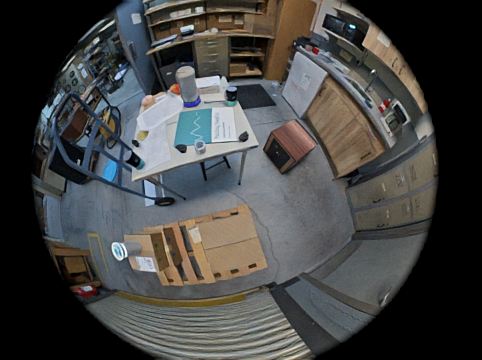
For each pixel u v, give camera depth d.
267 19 0.793
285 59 1.492
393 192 0.511
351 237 1.031
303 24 0.767
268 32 1.029
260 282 0.911
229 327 0.395
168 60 1.353
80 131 0.821
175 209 1.136
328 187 1.267
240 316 0.517
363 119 0.666
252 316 0.492
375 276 0.253
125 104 1.697
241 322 0.443
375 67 0.396
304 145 1.015
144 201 1.137
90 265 0.633
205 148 0.505
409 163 0.299
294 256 1.007
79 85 0.898
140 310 0.429
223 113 0.592
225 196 1.204
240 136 0.513
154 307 0.566
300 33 0.952
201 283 0.887
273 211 1.168
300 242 1.058
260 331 0.311
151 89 1.441
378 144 0.578
